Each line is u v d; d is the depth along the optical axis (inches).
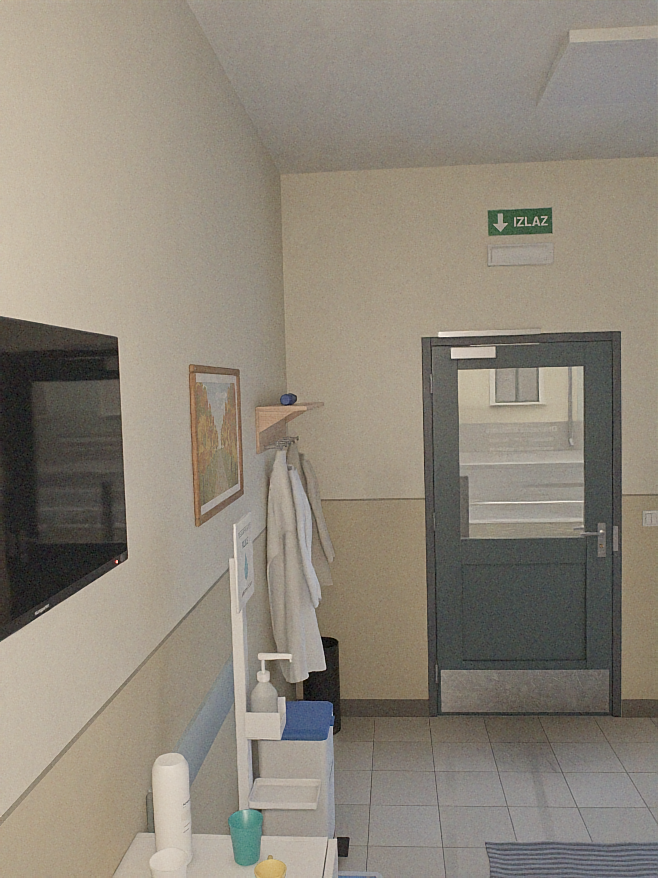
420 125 131.12
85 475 49.35
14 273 45.65
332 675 155.62
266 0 87.12
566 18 93.23
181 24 84.22
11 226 45.38
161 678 72.13
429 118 127.75
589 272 155.03
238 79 109.39
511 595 161.10
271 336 143.07
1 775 42.66
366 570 162.85
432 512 160.75
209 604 91.29
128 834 62.22
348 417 161.01
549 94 113.77
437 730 157.17
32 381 42.33
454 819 124.39
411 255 157.72
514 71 109.08
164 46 77.58
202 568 88.50
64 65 53.23
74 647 52.94
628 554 158.14
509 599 161.19
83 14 56.72
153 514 71.07
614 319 155.25
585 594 159.82
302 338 160.70
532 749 147.58
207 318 93.65
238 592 71.49
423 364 158.85
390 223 157.63
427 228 157.09
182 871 54.34
